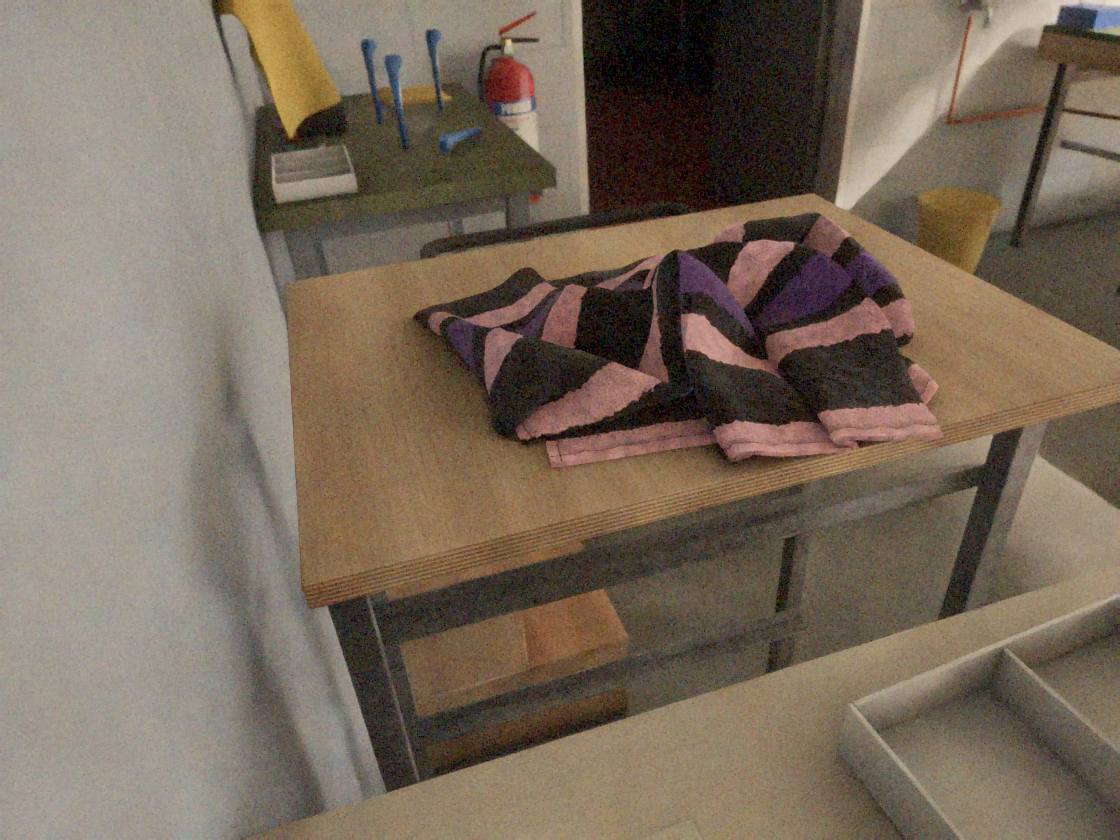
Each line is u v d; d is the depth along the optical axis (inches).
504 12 90.42
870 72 107.79
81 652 10.91
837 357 20.22
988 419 19.64
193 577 17.29
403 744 23.48
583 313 21.70
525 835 15.52
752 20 128.21
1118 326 102.13
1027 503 75.19
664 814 15.70
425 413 21.16
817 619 65.04
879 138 113.58
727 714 17.50
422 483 18.62
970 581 28.16
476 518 17.46
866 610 65.52
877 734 15.14
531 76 89.96
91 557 11.99
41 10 15.54
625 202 153.77
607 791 16.17
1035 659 17.65
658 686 60.54
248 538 24.34
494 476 18.68
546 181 53.42
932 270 26.70
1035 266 118.59
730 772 16.36
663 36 262.86
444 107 68.90
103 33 20.23
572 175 102.89
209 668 16.95
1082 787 15.49
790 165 123.95
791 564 41.16
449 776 16.66
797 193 123.26
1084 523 72.48
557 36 93.46
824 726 17.11
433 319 23.99
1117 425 84.54
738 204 145.64
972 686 17.18
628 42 275.34
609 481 18.26
